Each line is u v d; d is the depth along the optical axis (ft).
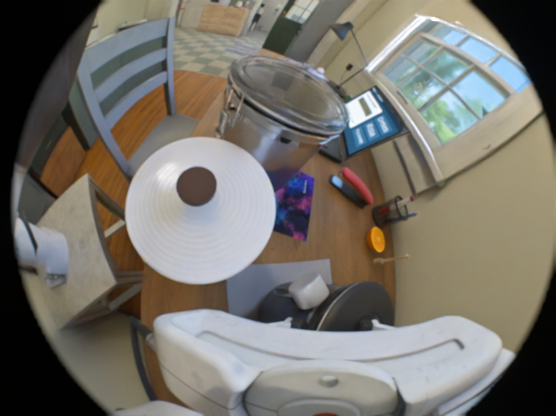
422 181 1.327
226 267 0.349
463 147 0.839
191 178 0.322
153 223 0.303
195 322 0.237
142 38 0.482
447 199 1.058
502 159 0.424
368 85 2.286
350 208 1.409
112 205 1.332
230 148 0.479
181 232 0.329
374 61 2.147
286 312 0.532
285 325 0.373
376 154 2.100
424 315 0.927
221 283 0.741
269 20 11.870
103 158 2.092
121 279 0.823
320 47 3.544
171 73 1.293
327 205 1.284
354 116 1.613
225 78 5.037
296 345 0.215
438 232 1.100
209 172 0.347
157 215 0.313
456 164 0.933
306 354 0.183
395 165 1.761
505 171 0.405
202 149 0.434
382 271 1.331
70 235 0.498
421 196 1.363
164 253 0.293
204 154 0.430
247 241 0.396
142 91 1.042
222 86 4.759
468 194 0.830
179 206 0.347
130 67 0.636
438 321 0.175
